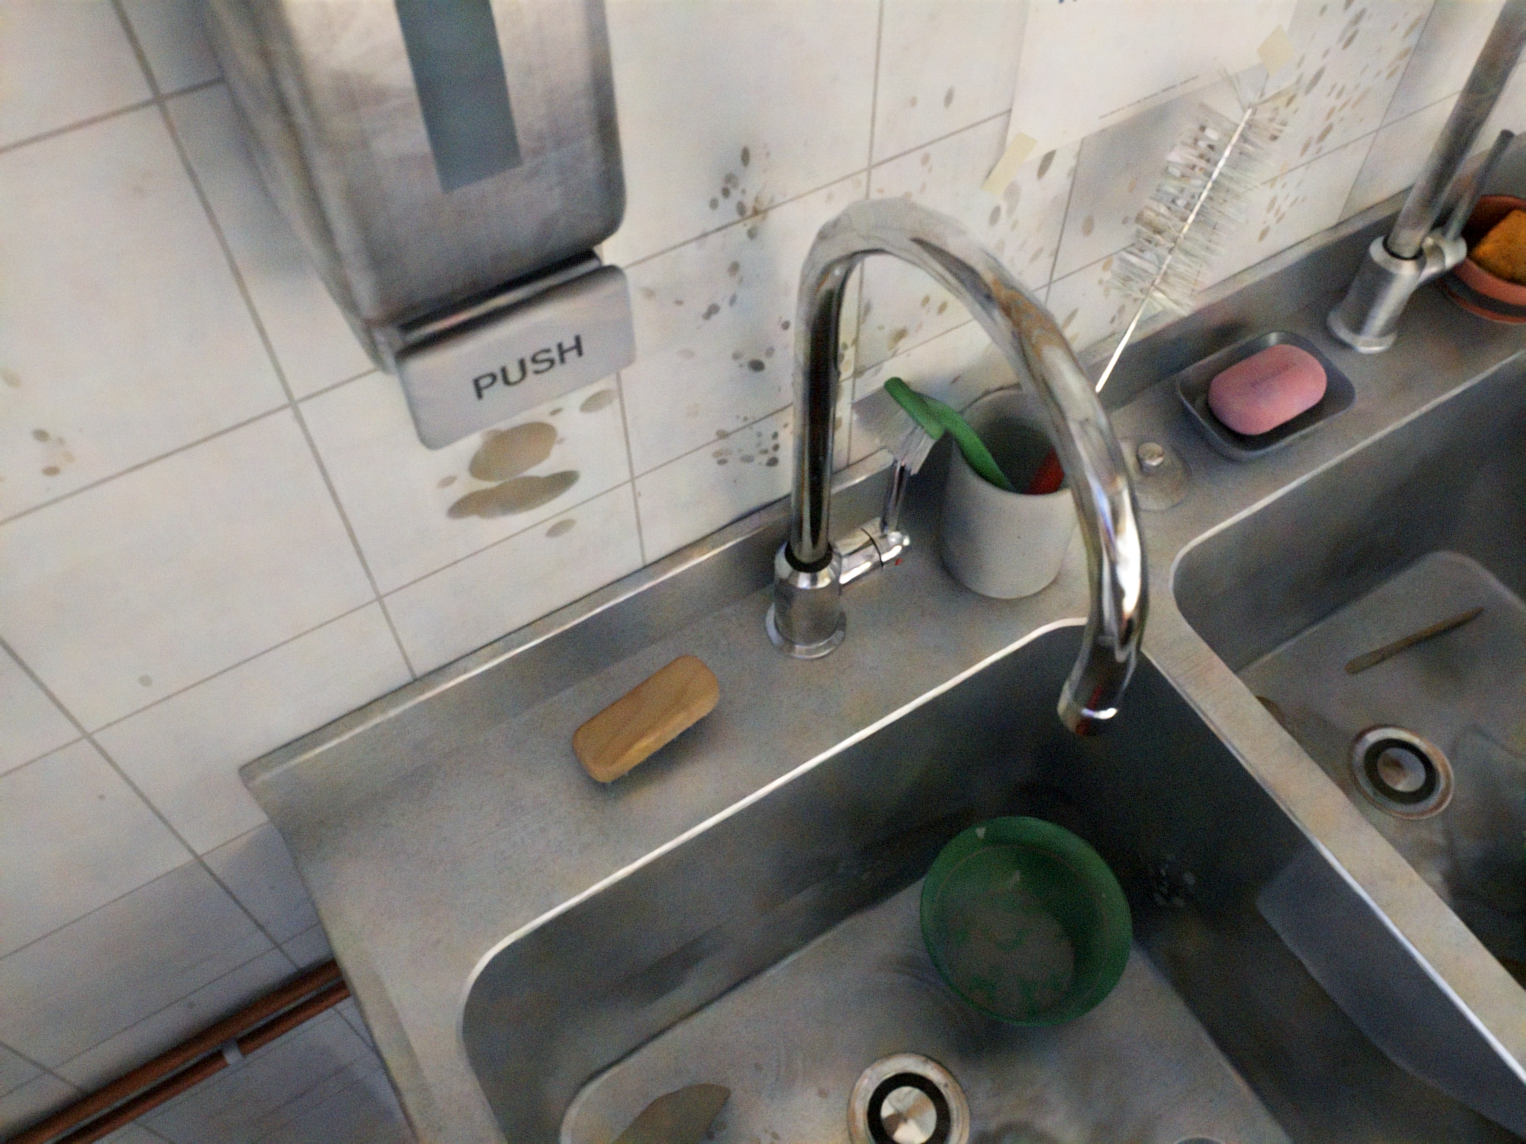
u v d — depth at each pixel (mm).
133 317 494
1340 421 979
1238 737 828
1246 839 851
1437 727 1158
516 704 811
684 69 554
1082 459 473
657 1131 948
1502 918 1062
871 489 867
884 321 764
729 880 861
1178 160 817
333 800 774
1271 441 957
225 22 363
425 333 458
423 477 642
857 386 797
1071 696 556
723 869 843
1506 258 1022
